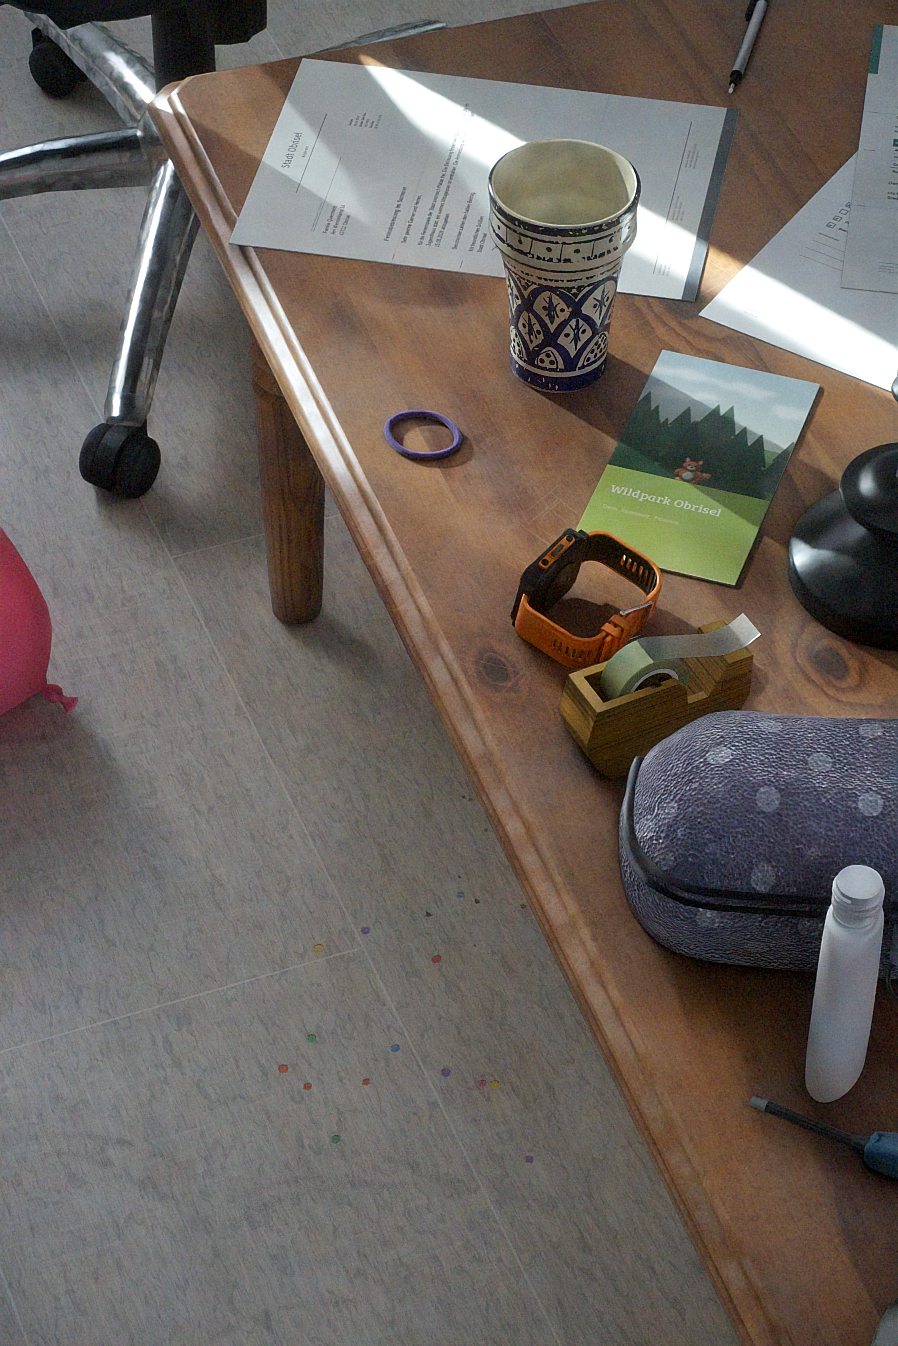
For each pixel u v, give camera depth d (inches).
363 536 78.57
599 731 71.16
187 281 113.45
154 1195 86.59
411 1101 88.80
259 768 97.38
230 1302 84.27
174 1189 86.73
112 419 104.01
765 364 82.42
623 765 72.26
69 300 112.69
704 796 66.74
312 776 97.17
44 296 112.84
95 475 104.75
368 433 80.50
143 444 104.56
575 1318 83.99
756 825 66.43
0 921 93.17
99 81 114.95
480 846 95.26
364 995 91.36
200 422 108.28
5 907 93.54
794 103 90.20
